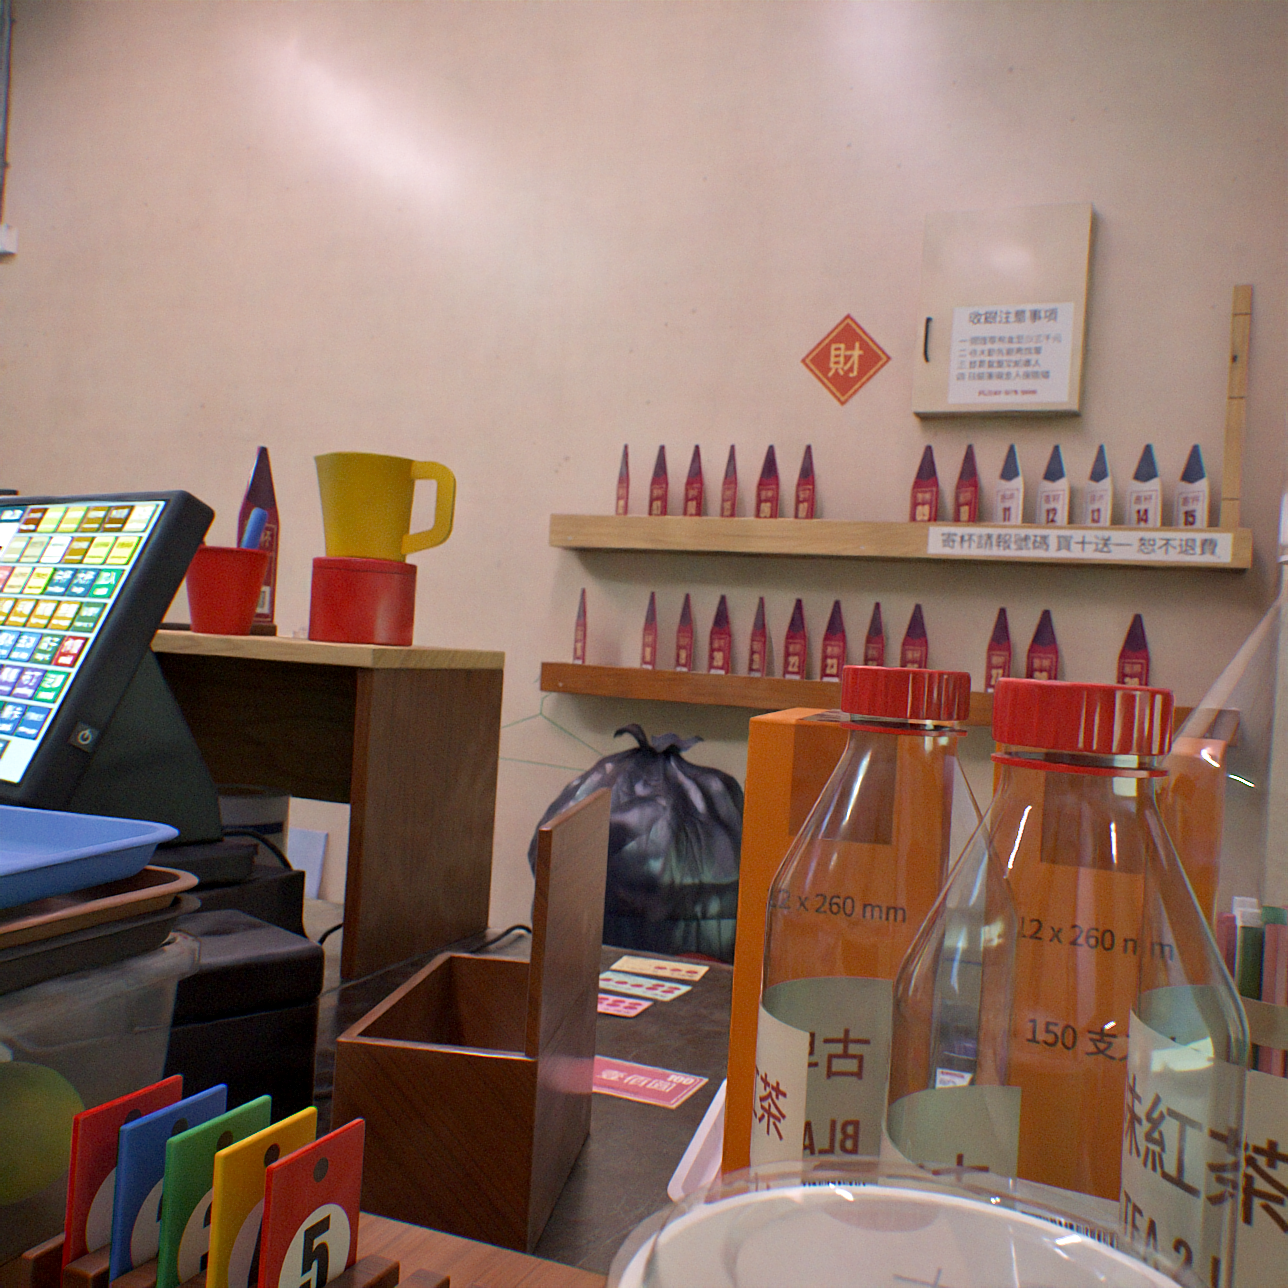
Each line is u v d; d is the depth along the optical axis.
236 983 0.760
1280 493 2.310
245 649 1.231
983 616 2.493
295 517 3.088
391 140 3.009
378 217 3.019
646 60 2.777
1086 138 2.443
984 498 2.497
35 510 1.094
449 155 2.952
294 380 3.097
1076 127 2.450
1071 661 2.433
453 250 2.943
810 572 2.621
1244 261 2.339
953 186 2.532
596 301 2.809
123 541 0.980
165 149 3.253
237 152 3.171
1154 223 2.396
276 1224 0.417
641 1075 0.969
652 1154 0.825
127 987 0.719
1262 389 2.324
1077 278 2.387
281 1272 0.421
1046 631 2.391
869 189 2.593
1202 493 2.292
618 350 2.787
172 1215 0.432
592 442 2.806
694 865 2.212
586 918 0.790
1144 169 2.404
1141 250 2.403
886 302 2.575
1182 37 2.386
